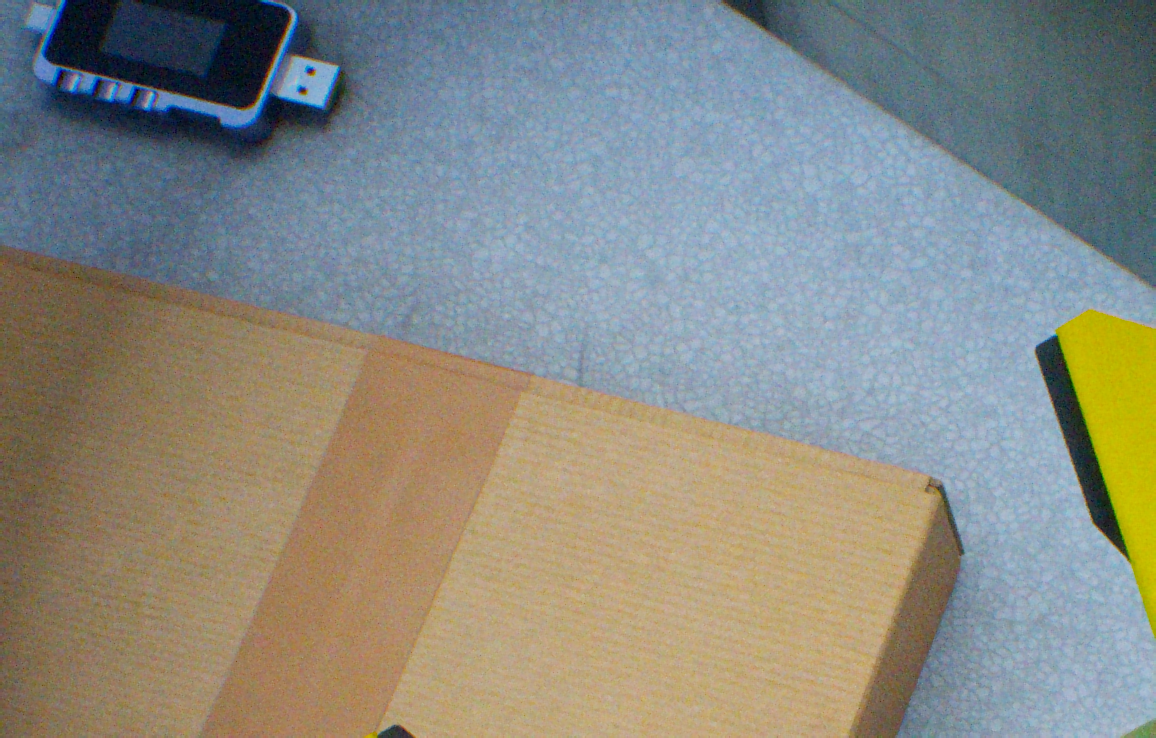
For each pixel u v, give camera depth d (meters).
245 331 0.510
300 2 0.617
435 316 0.606
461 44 0.613
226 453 0.508
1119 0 0.906
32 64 0.609
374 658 0.501
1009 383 0.594
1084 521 0.589
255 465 0.507
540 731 0.498
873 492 0.498
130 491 0.509
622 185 0.606
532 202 0.607
